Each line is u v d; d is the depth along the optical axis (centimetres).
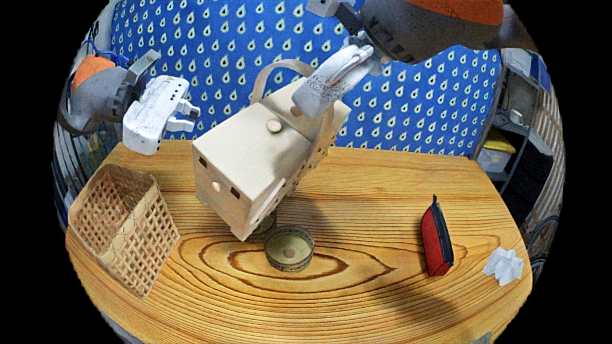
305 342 41.2
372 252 62.1
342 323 45.4
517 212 129.0
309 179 85.3
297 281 54.2
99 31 79.2
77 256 39.8
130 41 69.3
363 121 96.1
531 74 100.2
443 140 100.7
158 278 48.2
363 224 70.2
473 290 48.7
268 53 79.6
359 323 45.3
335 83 21.8
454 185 87.2
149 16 64.4
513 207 131.0
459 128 96.6
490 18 13.5
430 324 42.9
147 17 64.4
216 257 57.1
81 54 66.8
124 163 83.6
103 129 122.0
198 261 55.2
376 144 102.6
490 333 32.1
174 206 69.3
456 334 38.2
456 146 102.6
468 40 18.1
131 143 29.7
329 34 75.5
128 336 28.0
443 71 81.2
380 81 85.7
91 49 79.7
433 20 17.0
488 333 32.6
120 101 29.9
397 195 81.2
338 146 103.3
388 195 81.0
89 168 107.2
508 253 54.6
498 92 80.4
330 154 98.5
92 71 24.6
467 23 15.5
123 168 50.1
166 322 38.6
